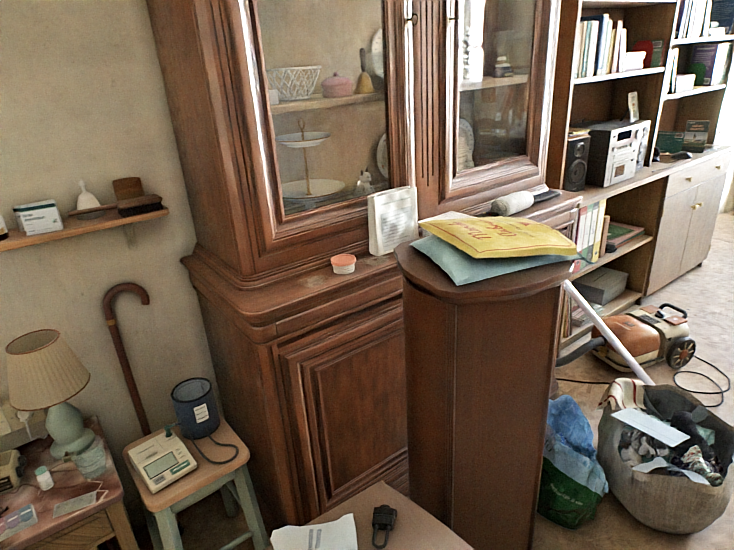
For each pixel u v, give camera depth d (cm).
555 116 204.5
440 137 146.2
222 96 104.9
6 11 108.6
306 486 138.9
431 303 107.1
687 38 244.4
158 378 155.6
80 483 120.2
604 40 203.1
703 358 232.3
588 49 199.0
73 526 113.7
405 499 118.6
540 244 104.2
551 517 156.5
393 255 137.1
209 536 161.1
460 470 122.6
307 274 128.7
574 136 210.4
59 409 125.8
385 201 134.3
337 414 140.3
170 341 154.4
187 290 152.8
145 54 127.1
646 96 247.7
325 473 144.5
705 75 276.9
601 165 222.0
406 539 108.7
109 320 138.1
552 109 204.7
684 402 171.5
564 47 193.0
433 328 109.2
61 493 117.7
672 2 227.3
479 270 103.0
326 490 146.9
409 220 140.9
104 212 126.8
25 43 112.2
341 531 109.2
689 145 280.4
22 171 118.8
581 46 196.6
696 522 139.6
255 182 114.4
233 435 139.7
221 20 100.9
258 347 117.5
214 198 123.3
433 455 124.5
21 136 116.7
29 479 122.6
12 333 127.7
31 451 131.9
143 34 125.5
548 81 168.9
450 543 107.1
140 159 133.8
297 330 121.4
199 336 159.9
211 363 165.5
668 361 222.1
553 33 162.9
